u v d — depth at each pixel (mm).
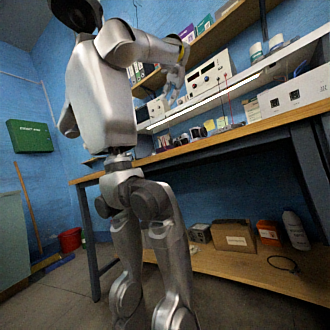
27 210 2225
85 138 541
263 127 514
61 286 1511
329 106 447
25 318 1290
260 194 1158
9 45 2536
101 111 454
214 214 1346
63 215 2499
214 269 910
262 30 1086
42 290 1556
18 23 2303
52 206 2420
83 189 1222
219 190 1302
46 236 2319
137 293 597
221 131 637
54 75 2437
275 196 1116
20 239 1668
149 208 411
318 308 862
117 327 591
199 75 1014
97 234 2298
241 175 1206
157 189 443
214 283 1067
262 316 849
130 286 583
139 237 643
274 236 1017
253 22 1103
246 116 1155
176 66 752
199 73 1013
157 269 1326
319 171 491
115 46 440
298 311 855
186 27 1211
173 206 461
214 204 1337
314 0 984
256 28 1106
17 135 2195
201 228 1223
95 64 453
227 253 1023
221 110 1238
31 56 2673
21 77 2505
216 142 591
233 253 1013
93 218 2322
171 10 1396
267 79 1021
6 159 2186
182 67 747
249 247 982
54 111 2571
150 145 1564
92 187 2275
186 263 471
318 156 489
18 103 2413
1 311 1477
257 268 869
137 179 513
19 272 1639
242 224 1033
